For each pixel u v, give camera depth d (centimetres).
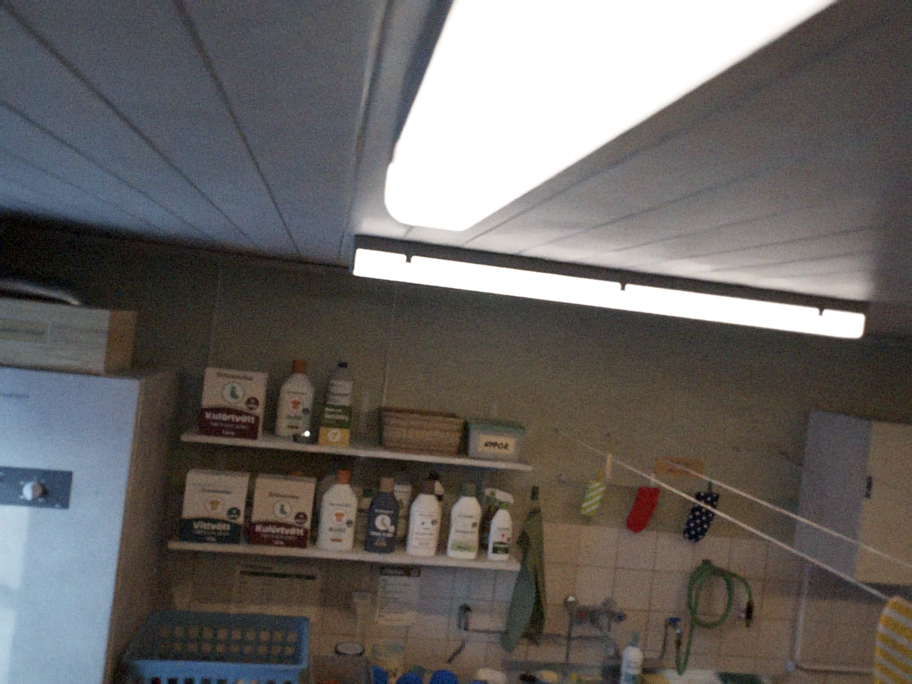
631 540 294.9
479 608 285.9
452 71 34.4
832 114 53.2
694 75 26.8
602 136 35.8
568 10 22.8
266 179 107.5
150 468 227.9
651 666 296.8
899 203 77.4
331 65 54.9
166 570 267.4
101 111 78.2
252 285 269.4
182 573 268.3
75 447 200.7
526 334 285.9
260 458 271.6
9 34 57.4
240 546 247.5
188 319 266.2
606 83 28.5
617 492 293.5
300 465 273.9
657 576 297.0
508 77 29.4
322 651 277.0
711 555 300.4
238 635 272.0
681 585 298.7
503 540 264.7
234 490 248.5
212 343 266.9
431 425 258.1
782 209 86.4
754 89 50.4
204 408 245.8
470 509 261.3
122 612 214.7
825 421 295.1
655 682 285.7
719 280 170.1
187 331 266.3
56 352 201.7
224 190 122.0
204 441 244.0
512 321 284.9
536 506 285.7
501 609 287.3
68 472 200.4
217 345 268.0
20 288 228.2
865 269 127.8
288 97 64.5
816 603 308.2
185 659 245.5
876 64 44.0
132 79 64.9
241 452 270.5
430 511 259.5
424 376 280.2
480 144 39.8
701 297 174.7
